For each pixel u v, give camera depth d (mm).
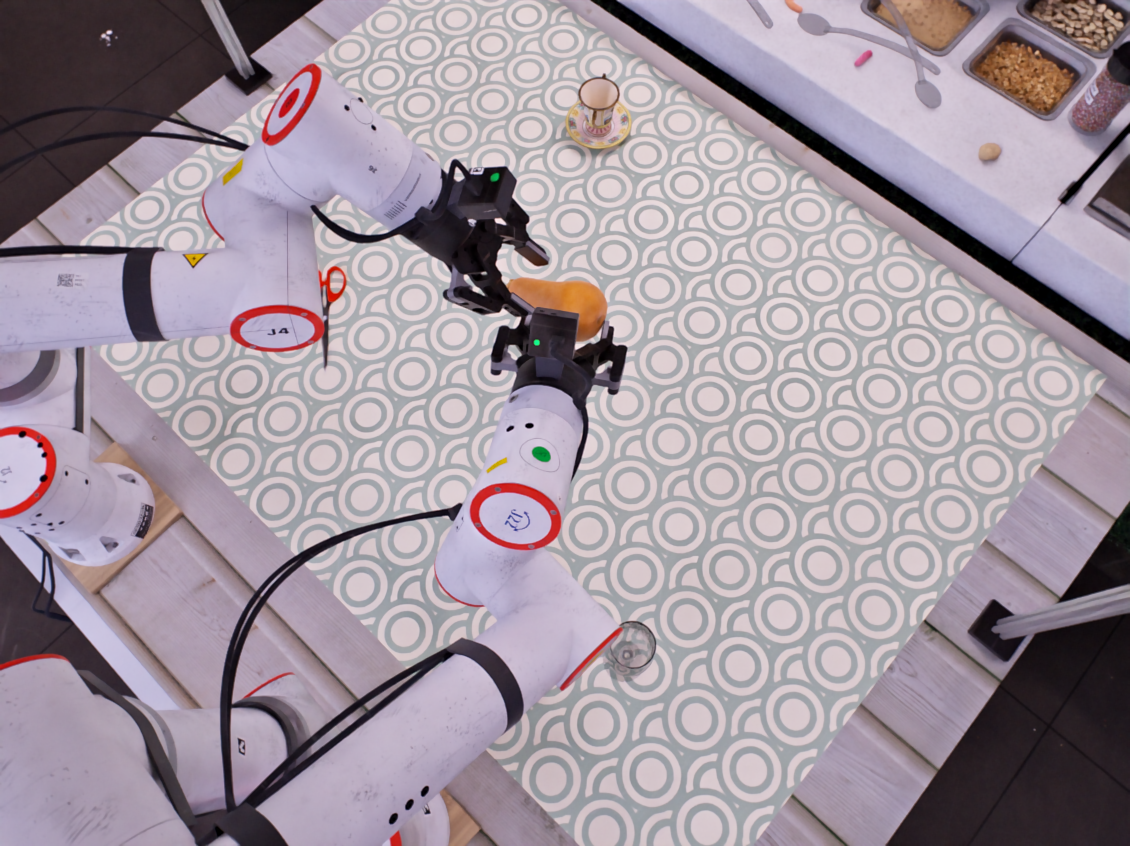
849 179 1381
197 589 1159
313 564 1168
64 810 479
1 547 2001
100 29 2577
